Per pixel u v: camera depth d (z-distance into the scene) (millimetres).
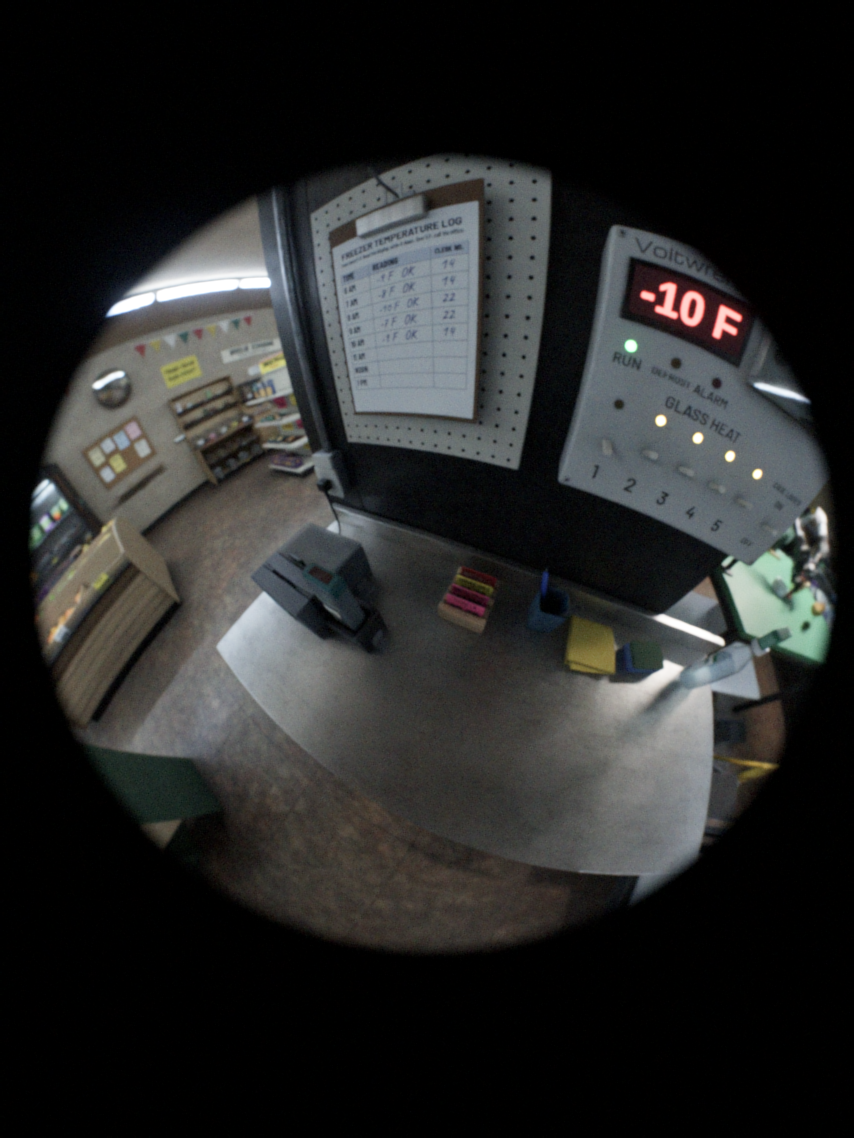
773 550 534
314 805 653
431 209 81
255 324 2504
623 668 352
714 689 651
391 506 558
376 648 420
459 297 162
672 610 1063
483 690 361
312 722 315
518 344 197
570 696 335
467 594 440
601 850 131
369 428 390
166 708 799
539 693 347
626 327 106
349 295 188
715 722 611
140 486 2004
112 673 689
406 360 246
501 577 513
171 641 1160
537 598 402
